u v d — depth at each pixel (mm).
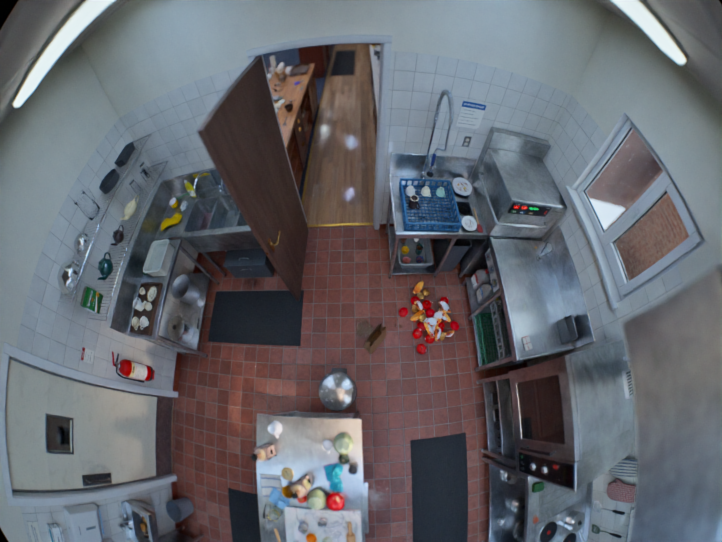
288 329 2552
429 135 1904
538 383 1506
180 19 799
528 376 1410
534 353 1614
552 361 1180
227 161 1087
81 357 985
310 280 2794
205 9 813
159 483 1479
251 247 2238
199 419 2096
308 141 3650
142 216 1770
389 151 2064
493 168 1820
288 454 1316
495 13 947
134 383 1551
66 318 881
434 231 2003
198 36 959
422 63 1351
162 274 1761
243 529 1633
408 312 2657
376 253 2947
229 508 1720
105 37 579
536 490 1139
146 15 646
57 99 490
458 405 2256
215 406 2174
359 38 1189
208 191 2201
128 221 1474
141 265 1775
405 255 2802
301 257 2731
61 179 756
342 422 1417
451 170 2220
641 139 823
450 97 1330
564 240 1741
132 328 1566
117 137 1258
